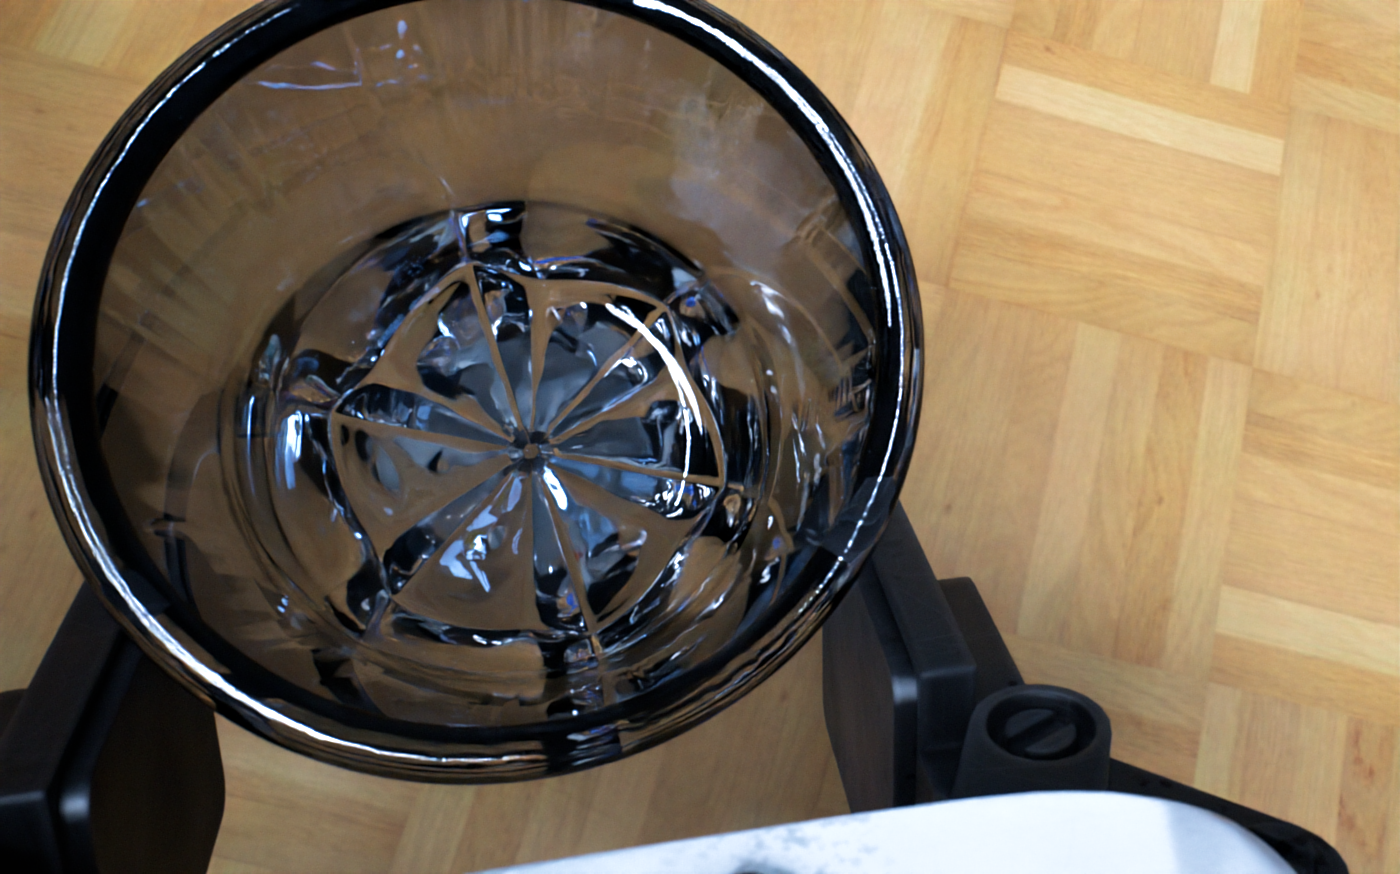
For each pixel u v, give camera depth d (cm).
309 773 29.9
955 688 13.1
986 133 38.6
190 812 14.2
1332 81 41.2
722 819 30.9
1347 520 36.0
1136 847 9.4
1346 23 42.1
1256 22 41.5
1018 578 34.0
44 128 34.3
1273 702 33.8
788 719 31.9
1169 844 9.4
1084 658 33.5
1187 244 38.3
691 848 9.1
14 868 11.3
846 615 15.4
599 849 30.2
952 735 13.3
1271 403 36.9
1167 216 38.5
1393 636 35.0
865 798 14.9
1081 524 34.8
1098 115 39.4
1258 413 36.7
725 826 30.8
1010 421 35.5
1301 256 38.7
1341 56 41.6
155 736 13.3
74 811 11.4
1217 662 34.0
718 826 30.8
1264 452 36.3
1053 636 33.6
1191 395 36.6
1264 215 39.0
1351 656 34.6
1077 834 9.4
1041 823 9.5
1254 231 38.8
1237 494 35.7
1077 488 35.1
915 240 37.0
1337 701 34.1
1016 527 34.5
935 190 37.7
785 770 31.5
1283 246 38.8
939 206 37.5
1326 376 37.4
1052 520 34.7
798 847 9.2
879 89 38.6
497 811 30.2
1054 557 34.3
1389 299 38.7
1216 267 38.2
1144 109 39.7
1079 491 35.1
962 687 13.2
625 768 30.9
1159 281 37.7
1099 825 9.5
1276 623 34.6
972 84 39.1
